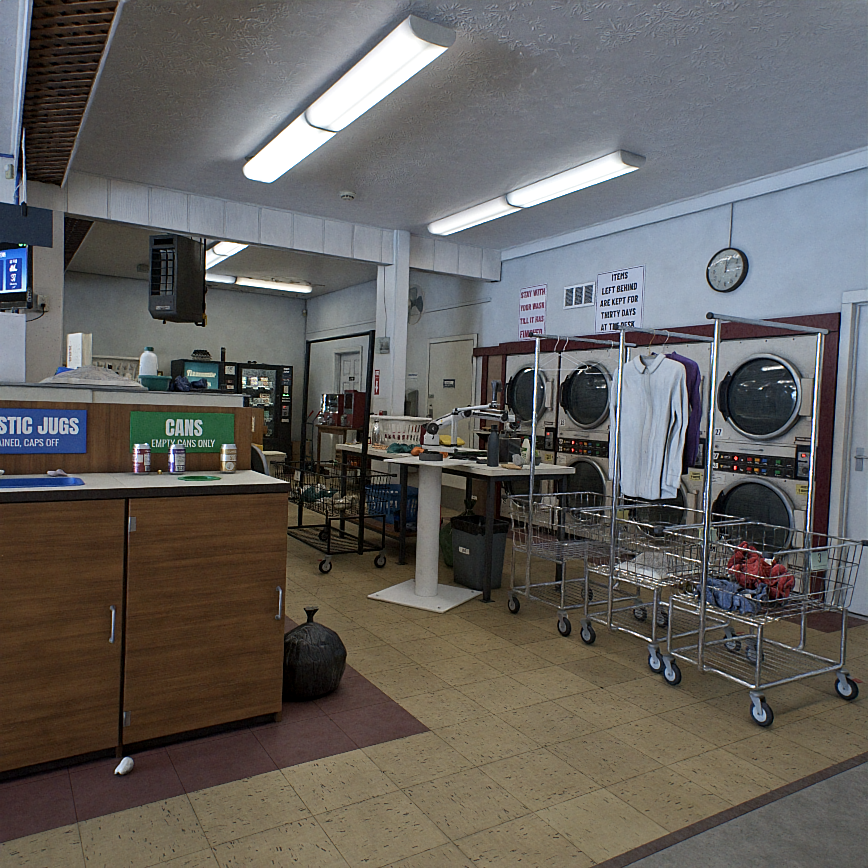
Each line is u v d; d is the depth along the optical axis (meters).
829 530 4.642
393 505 5.966
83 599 2.345
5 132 4.769
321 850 1.986
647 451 3.644
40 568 2.275
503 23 3.163
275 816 2.137
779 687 3.302
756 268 5.118
